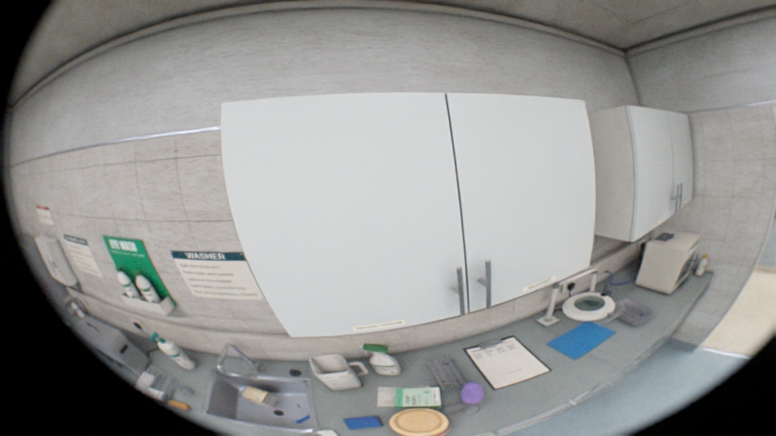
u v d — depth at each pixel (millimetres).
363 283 405
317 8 704
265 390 356
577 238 571
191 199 563
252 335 529
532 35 985
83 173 367
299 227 381
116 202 439
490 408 298
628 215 709
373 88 760
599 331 629
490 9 894
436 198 457
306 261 379
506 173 505
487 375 508
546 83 979
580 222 574
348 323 385
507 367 541
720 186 758
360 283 403
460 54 860
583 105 596
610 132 775
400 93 447
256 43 644
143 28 461
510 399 334
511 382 438
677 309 535
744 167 610
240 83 632
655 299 703
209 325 492
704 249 777
